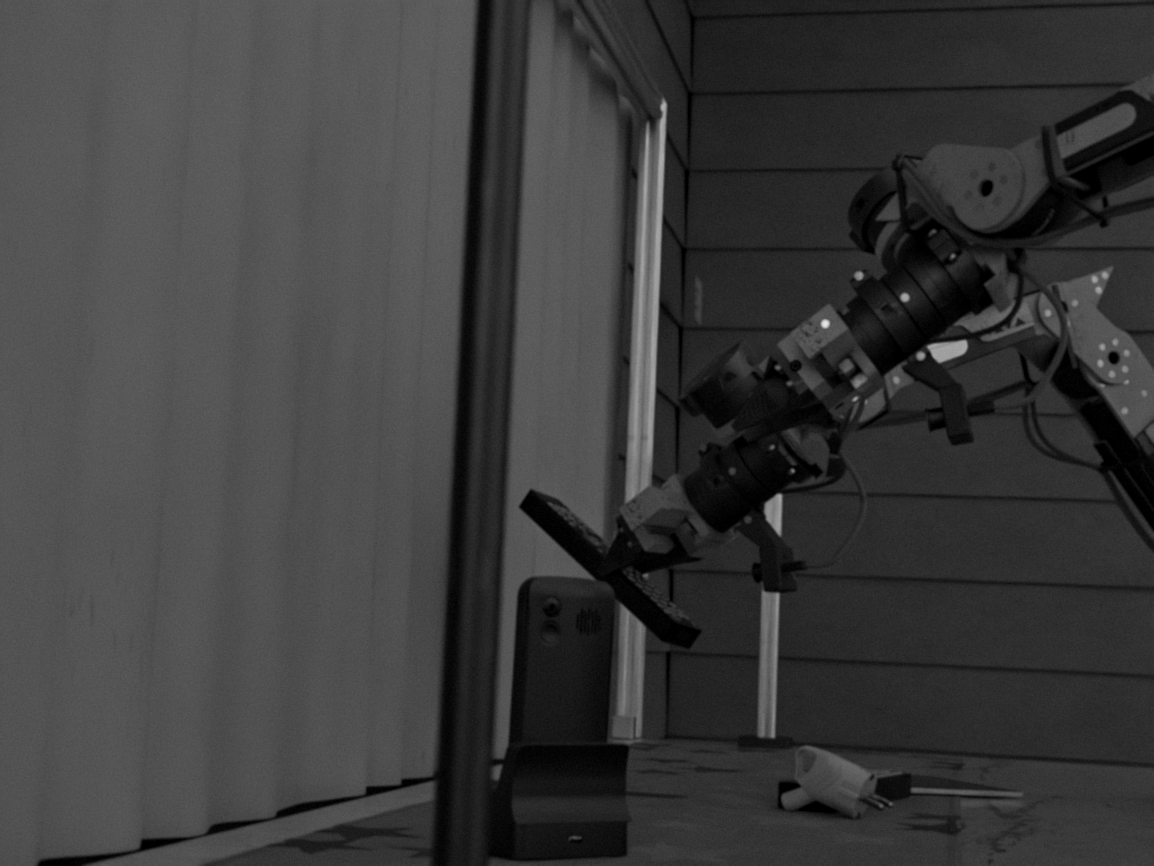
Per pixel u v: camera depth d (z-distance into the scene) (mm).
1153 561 3080
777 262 3296
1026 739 3090
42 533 861
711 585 3249
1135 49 3196
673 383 3234
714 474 1416
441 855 530
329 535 1262
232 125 1055
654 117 2266
